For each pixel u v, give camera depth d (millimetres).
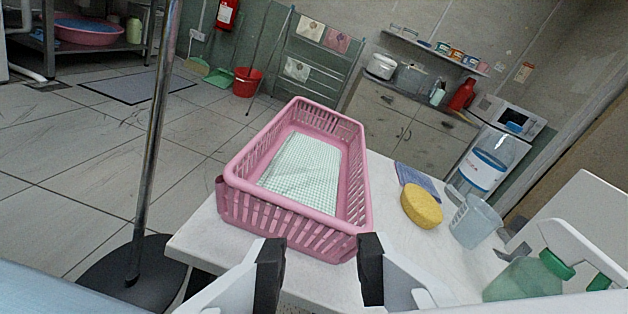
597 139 1416
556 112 1579
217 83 1893
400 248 346
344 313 235
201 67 1925
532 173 1590
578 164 1478
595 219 348
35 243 588
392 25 1683
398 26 1669
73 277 562
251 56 2016
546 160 1546
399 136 1607
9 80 1029
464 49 1839
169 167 964
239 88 1801
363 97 1581
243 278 63
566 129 1468
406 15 1795
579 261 254
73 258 592
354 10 1817
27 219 624
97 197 746
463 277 345
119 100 1209
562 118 1523
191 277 281
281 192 326
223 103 1641
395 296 66
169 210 803
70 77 1216
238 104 1721
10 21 1181
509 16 1733
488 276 370
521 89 1901
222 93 1776
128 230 698
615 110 1354
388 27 1836
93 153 879
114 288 558
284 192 328
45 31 1044
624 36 1376
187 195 883
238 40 1980
